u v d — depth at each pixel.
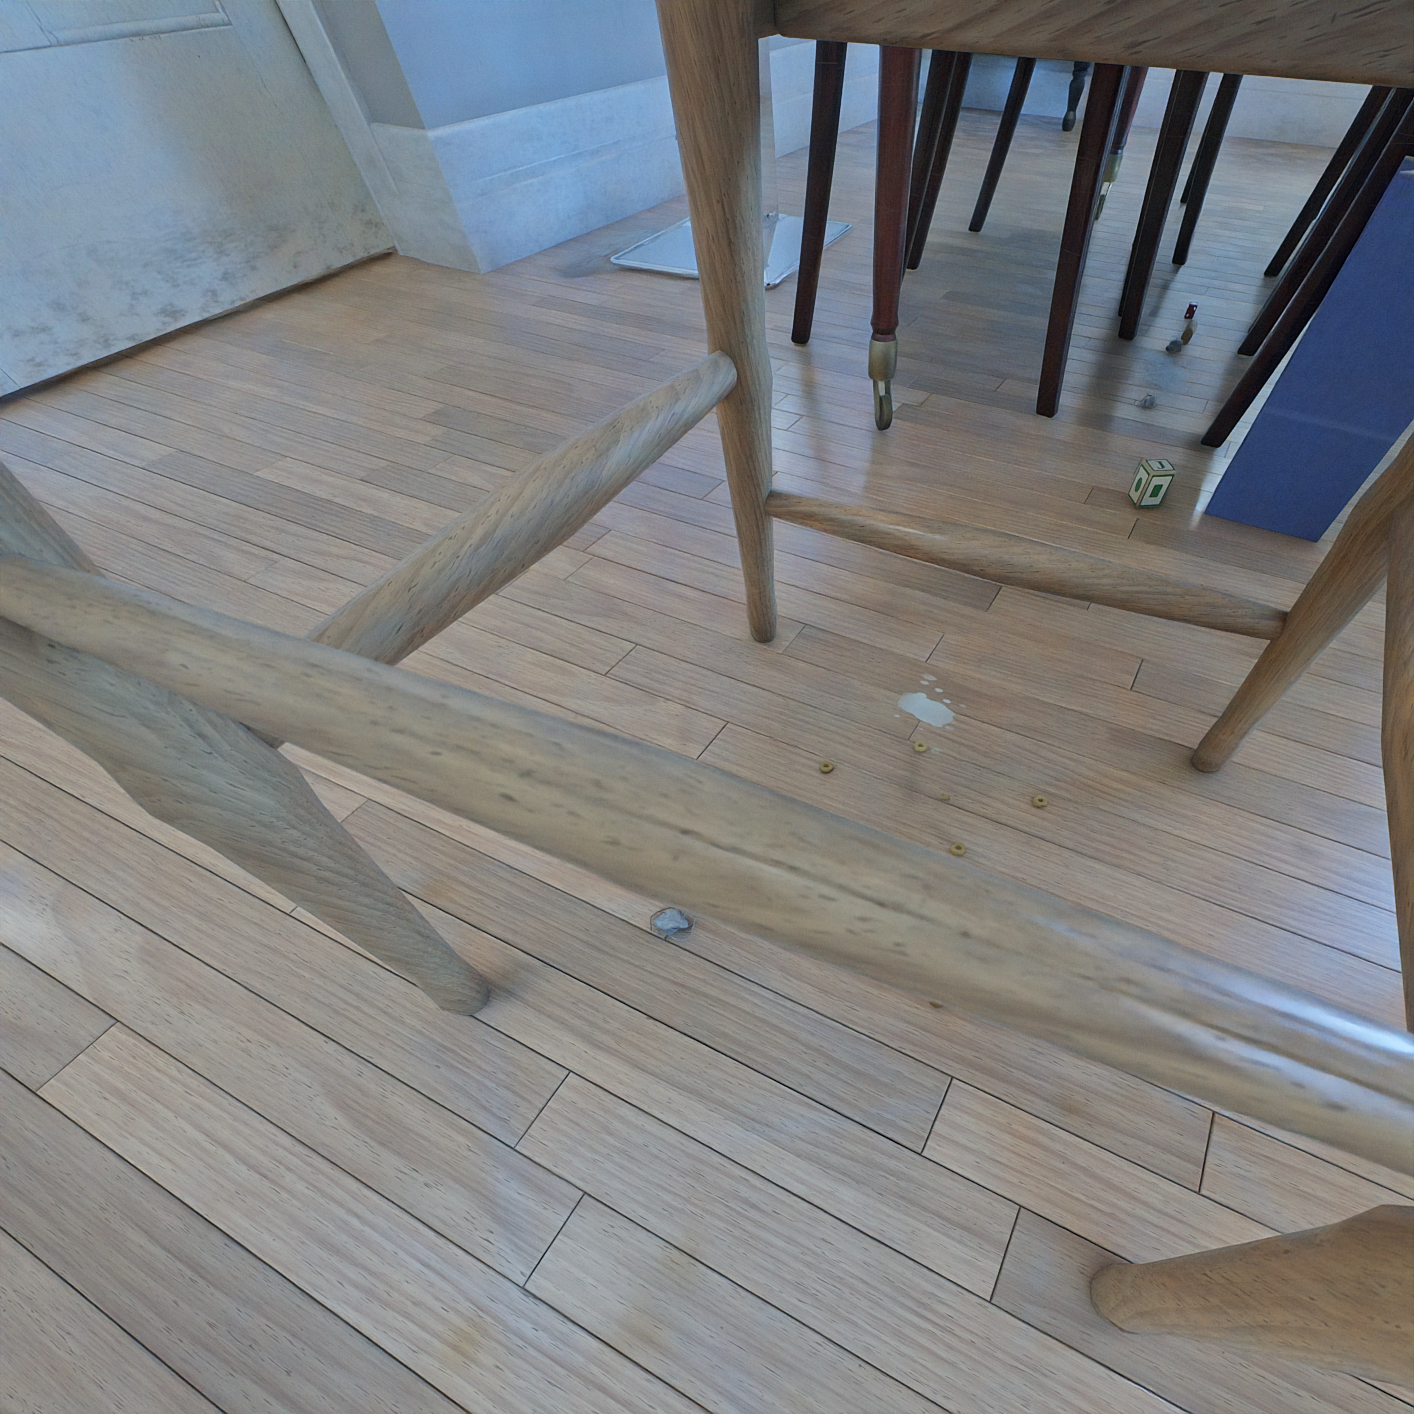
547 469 0.203
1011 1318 0.251
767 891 0.065
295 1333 0.245
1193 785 0.402
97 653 0.092
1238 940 0.343
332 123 0.818
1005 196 1.161
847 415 0.674
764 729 0.423
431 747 0.073
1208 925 0.348
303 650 0.080
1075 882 0.362
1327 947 0.342
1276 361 0.566
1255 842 0.379
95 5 0.625
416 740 0.073
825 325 0.811
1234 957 0.338
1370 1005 0.324
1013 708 0.438
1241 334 0.815
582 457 0.212
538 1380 0.239
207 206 0.740
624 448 0.226
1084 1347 0.247
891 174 0.481
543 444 0.631
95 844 0.366
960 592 0.509
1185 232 0.923
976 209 1.005
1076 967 0.058
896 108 0.450
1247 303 0.877
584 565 0.521
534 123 0.879
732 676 0.451
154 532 0.537
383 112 0.789
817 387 0.711
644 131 1.026
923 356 0.762
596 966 0.330
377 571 0.512
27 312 0.648
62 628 0.091
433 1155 0.280
